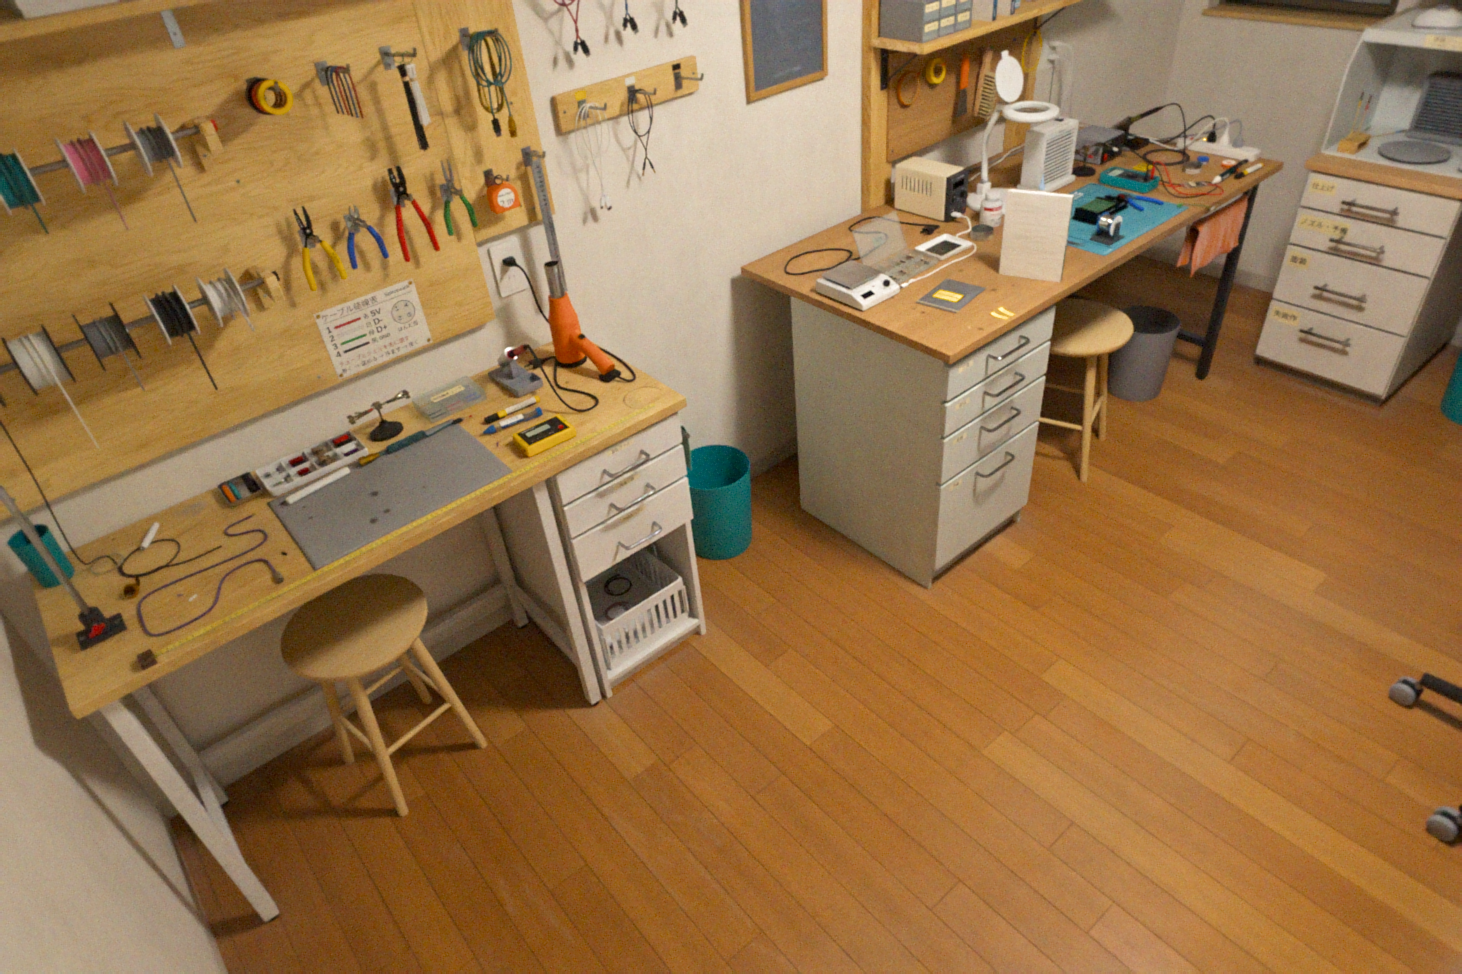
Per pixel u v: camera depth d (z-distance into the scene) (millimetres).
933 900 1807
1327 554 2452
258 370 1782
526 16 1851
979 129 2922
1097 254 2327
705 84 2192
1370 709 2062
